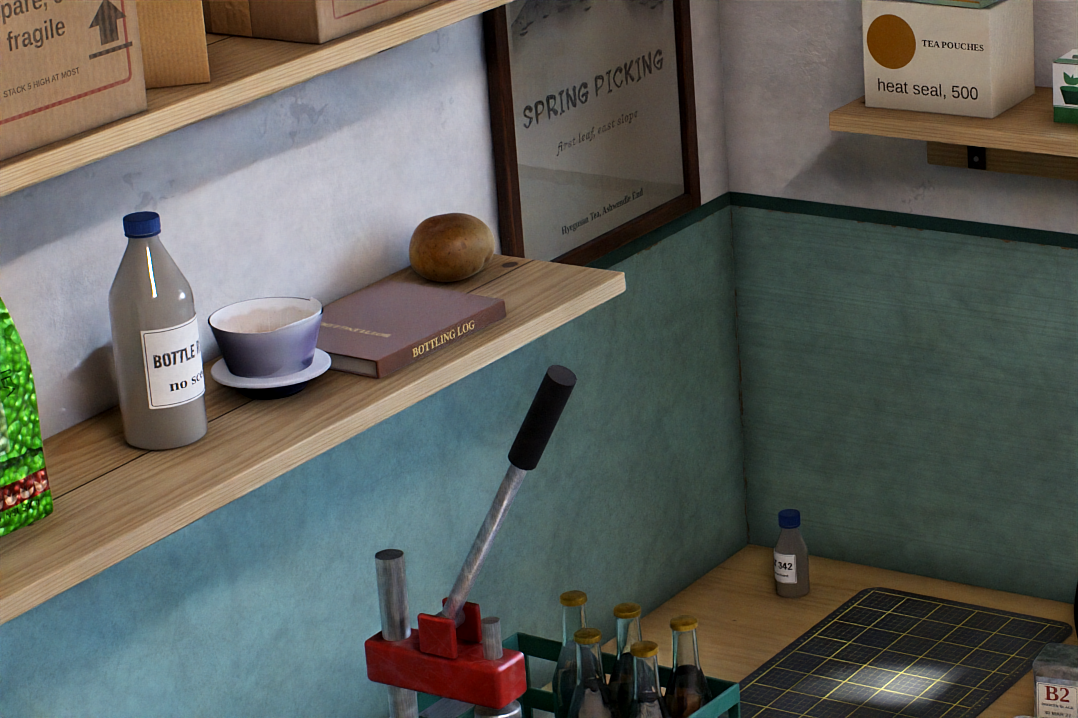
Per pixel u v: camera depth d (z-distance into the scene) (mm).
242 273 3271
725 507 4189
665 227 3972
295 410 3088
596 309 3858
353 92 3394
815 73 3976
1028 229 3889
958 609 4007
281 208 3313
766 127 4038
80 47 2693
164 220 3157
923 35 3695
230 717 3344
